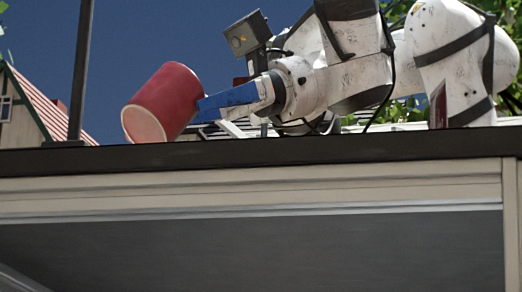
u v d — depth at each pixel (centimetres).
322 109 168.7
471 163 117.4
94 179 128.8
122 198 127.1
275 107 160.3
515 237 113.7
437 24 175.1
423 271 164.9
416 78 190.6
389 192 118.8
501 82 187.2
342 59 158.9
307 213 124.2
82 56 137.2
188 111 148.1
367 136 120.4
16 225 152.2
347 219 141.5
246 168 124.1
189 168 125.6
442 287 173.9
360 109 161.5
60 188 129.7
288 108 162.7
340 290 179.4
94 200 127.9
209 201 124.0
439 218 139.0
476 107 175.4
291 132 193.8
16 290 177.3
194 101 149.0
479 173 117.0
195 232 150.9
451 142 117.6
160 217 128.7
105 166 127.8
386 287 175.8
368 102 160.6
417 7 178.2
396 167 119.4
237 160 123.6
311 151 121.6
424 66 178.0
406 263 160.9
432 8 176.2
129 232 152.7
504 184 115.7
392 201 118.5
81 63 136.9
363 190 119.6
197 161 124.9
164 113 144.5
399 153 118.8
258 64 161.1
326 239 150.9
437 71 177.6
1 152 132.1
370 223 142.6
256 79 156.1
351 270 166.5
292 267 166.6
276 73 161.6
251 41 160.5
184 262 167.1
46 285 187.1
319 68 164.3
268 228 147.2
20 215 130.9
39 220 132.6
